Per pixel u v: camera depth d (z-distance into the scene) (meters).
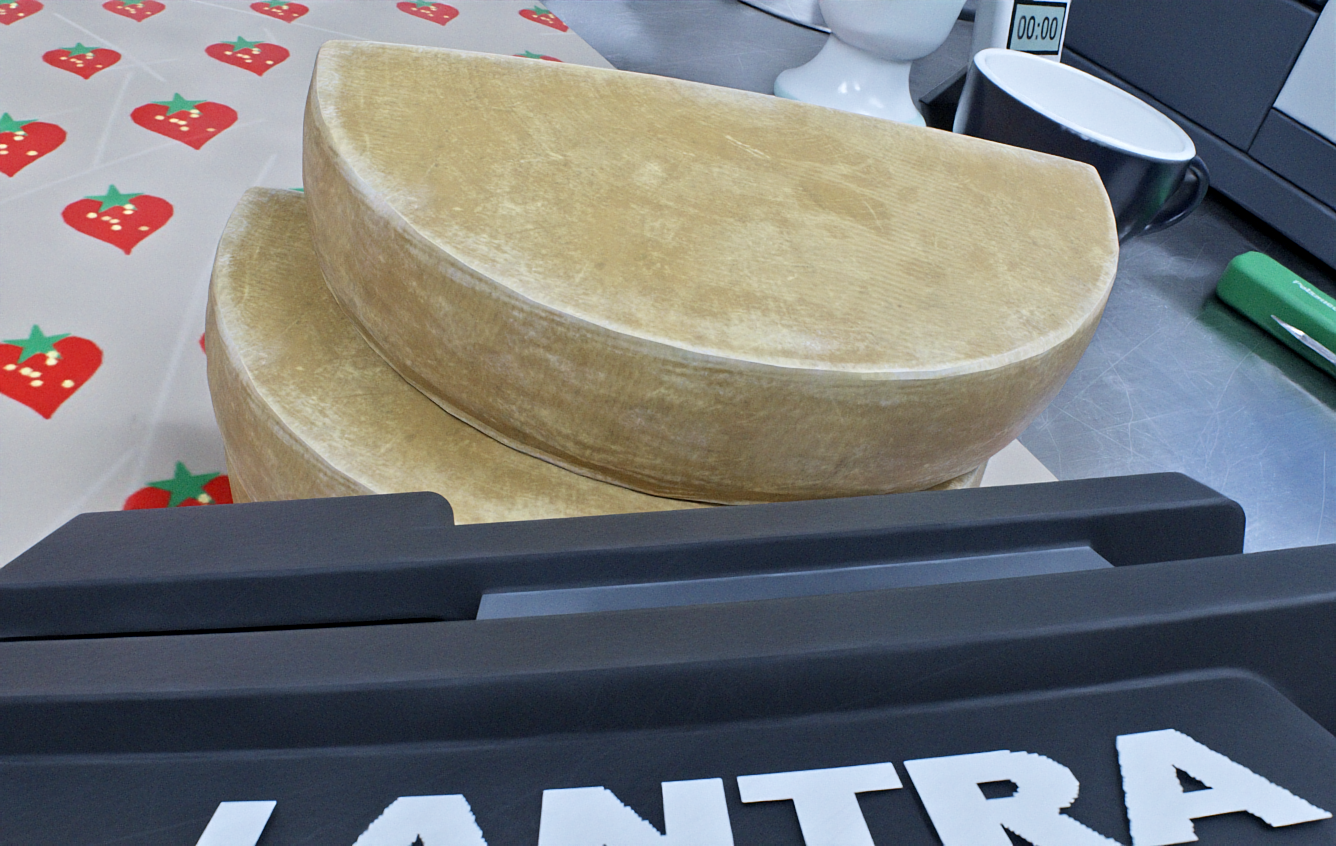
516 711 0.051
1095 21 0.539
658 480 0.141
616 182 0.149
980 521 0.068
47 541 0.074
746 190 0.153
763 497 0.146
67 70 0.317
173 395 0.214
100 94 0.309
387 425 0.145
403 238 0.135
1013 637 0.052
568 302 0.130
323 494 0.141
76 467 0.192
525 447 0.145
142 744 0.050
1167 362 0.347
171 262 0.250
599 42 0.450
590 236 0.139
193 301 0.240
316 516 0.077
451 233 0.135
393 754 0.051
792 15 0.549
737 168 0.157
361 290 0.146
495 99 0.158
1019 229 0.164
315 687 0.050
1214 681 0.052
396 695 0.051
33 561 0.070
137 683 0.051
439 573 0.067
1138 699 0.051
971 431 0.145
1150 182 0.336
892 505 0.072
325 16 0.400
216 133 0.306
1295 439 0.329
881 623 0.054
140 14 0.364
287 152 0.306
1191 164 0.373
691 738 0.051
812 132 0.170
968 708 0.052
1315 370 0.379
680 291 0.135
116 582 0.066
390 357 0.150
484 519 0.137
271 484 0.148
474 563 0.067
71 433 0.198
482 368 0.137
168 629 0.067
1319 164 0.459
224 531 0.075
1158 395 0.326
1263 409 0.340
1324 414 0.351
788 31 0.538
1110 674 0.053
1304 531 0.286
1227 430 0.321
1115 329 0.356
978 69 0.352
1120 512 0.069
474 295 0.132
